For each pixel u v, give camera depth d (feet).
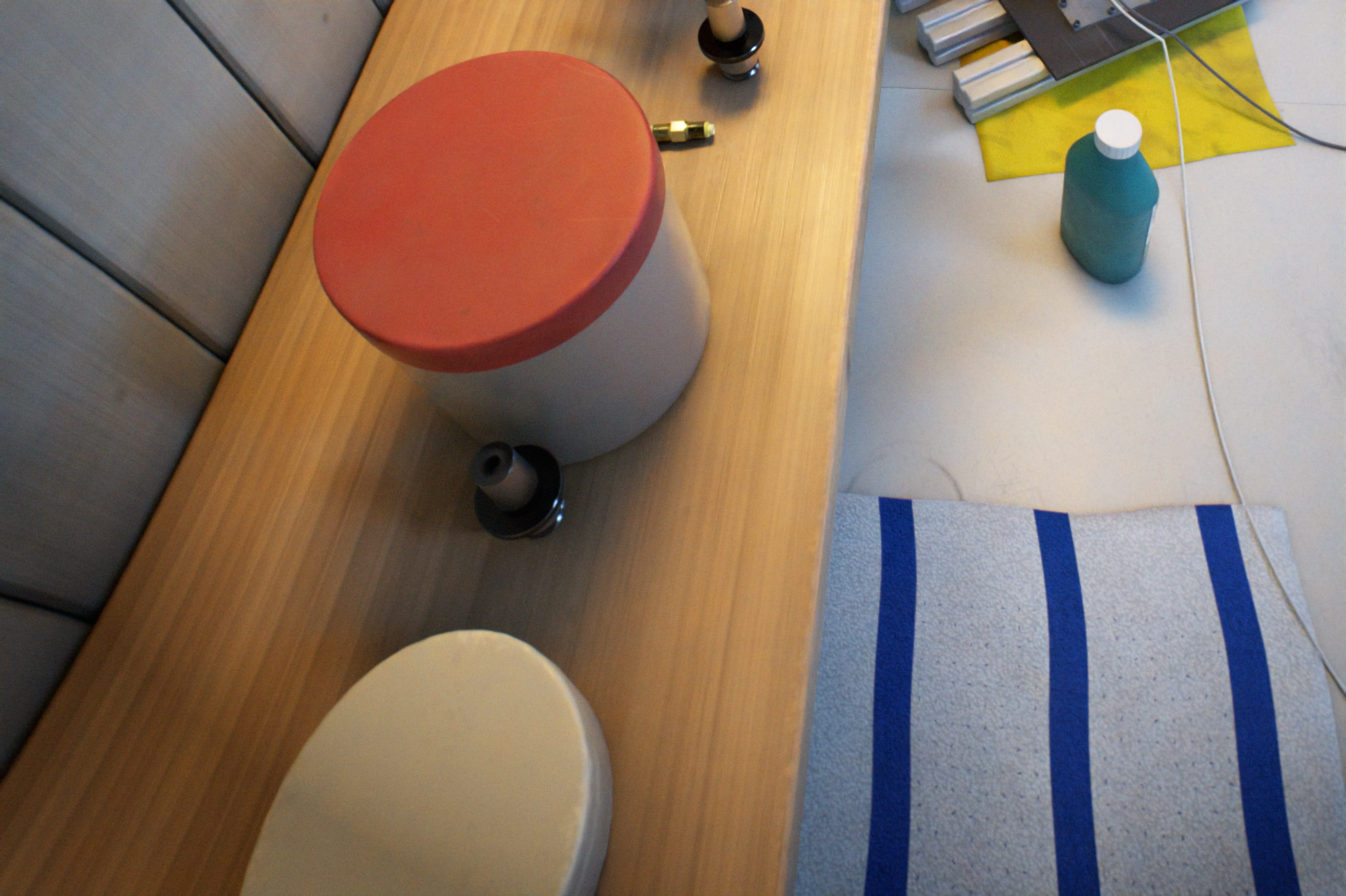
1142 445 3.100
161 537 1.486
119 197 1.437
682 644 1.347
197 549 1.472
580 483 1.467
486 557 1.426
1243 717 2.716
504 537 1.356
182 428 1.560
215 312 1.608
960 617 2.884
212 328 1.604
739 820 1.246
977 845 2.627
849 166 1.704
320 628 1.401
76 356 1.391
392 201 1.308
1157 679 2.774
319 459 1.521
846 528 3.028
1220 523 2.955
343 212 1.306
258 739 1.344
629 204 1.275
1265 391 3.156
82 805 1.339
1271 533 2.932
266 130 1.696
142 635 1.423
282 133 1.736
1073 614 2.865
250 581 1.441
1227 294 3.327
